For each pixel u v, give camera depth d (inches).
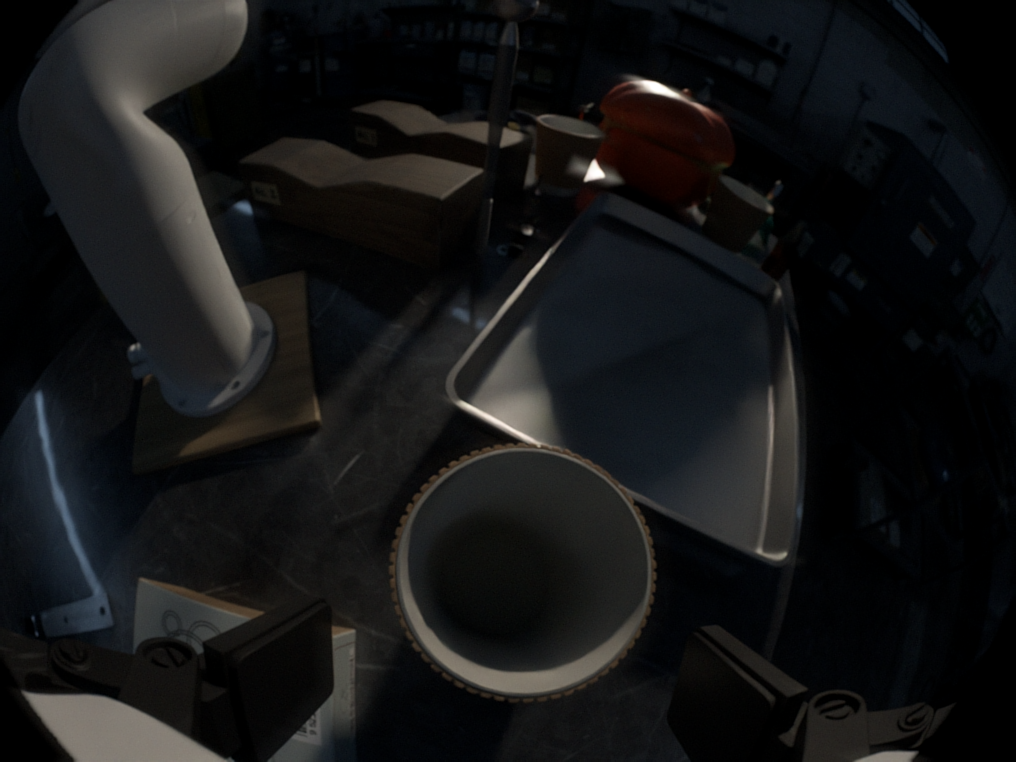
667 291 15.89
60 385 8.70
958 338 48.69
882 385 70.12
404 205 12.43
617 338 13.56
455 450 10.31
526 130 23.83
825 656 29.89
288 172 13.15
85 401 8.73
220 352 8.80
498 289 14.34
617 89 18.08
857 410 61.46
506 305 11.89
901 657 24.18
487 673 4.32
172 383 9.09
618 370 12.66
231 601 6.81
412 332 12.57
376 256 14.80
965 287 46.43
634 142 17.68
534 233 16.97
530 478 6.51
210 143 54.79
